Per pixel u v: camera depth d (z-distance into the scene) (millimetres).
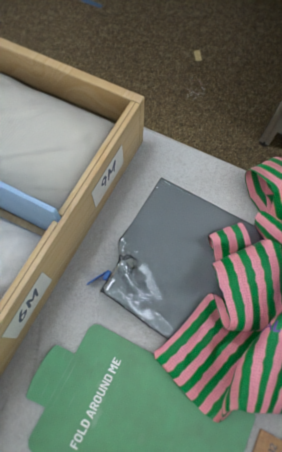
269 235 360
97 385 351
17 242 377
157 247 403
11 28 1532
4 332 308
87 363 358
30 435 336
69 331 371
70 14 1561
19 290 302
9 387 353
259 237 408
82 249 403
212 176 437
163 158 446
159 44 1498
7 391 351
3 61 427
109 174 383
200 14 1560
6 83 426
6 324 305
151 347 366
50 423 339
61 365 357
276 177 383
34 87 447
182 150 450
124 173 438
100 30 1527
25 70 422
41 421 340
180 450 331
